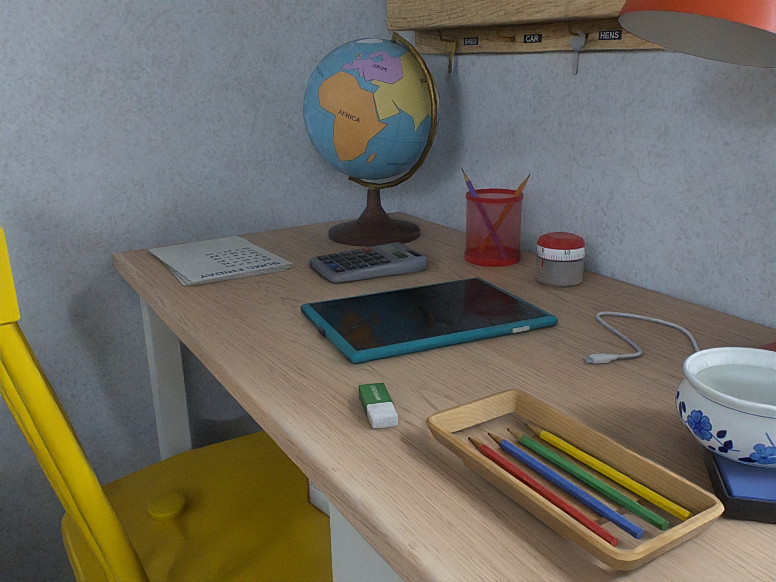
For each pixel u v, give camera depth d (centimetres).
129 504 95.8
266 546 87.1
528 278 95.1
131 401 122.5
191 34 112.0
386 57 104.1
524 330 76.1
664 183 87.4
